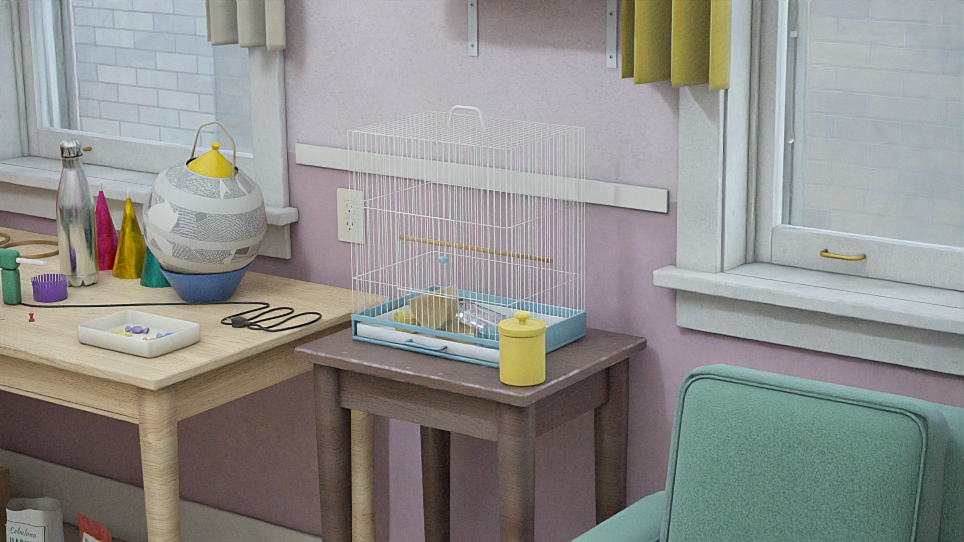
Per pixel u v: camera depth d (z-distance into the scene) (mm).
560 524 3761
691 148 3375
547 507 3771
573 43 3496
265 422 4184
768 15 3363
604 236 3550
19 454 4700
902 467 2701
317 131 3909
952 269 3264
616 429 3508
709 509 2858
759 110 3414
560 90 3536
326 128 3893
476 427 3302
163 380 3333
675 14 3216
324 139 3903
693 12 3237
